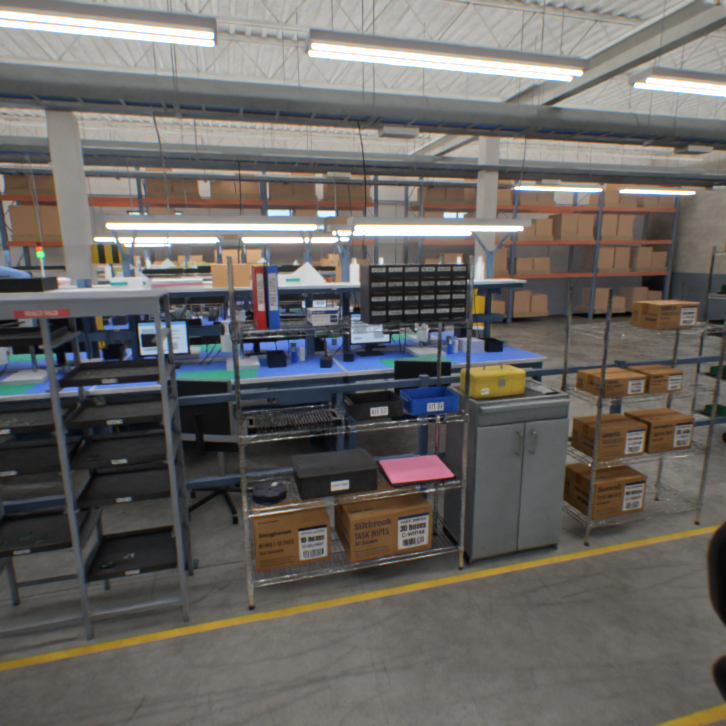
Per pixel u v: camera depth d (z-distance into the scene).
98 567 2.429
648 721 1.937
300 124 5.606
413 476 2.742
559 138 6.458
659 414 3.232
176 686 2.111
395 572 2.853
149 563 2.458
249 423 2.527
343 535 2.797
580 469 3.258
